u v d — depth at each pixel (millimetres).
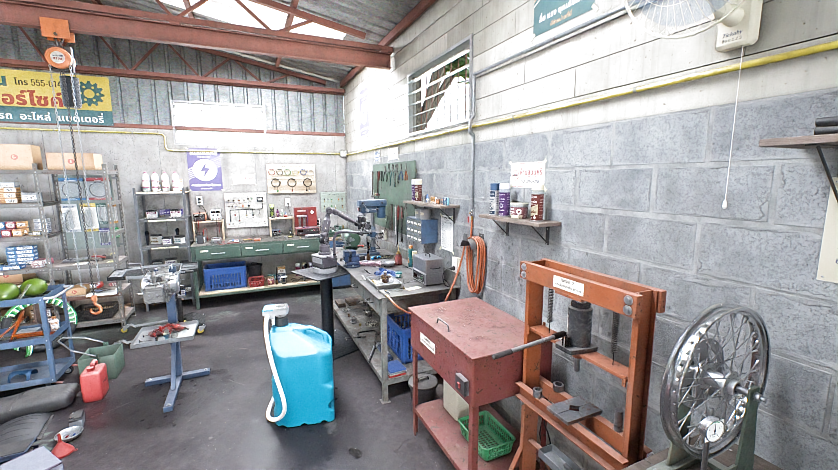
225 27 3414
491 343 1945
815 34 1107
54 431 2640
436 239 3378
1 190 3910
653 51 1540
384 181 4479
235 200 5625
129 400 3004
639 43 1592
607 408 1841
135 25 3169
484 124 2585
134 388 3175
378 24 3871
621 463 1364
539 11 2096
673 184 1489
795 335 1181
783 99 1172
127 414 2826
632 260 1673
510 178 2401
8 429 2575
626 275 1701
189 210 5410
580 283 1486
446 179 3167
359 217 3467
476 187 2762
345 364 3565
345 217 3804
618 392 1780
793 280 1177
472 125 2720
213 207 5545
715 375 1111
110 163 4986
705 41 1367
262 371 3443
